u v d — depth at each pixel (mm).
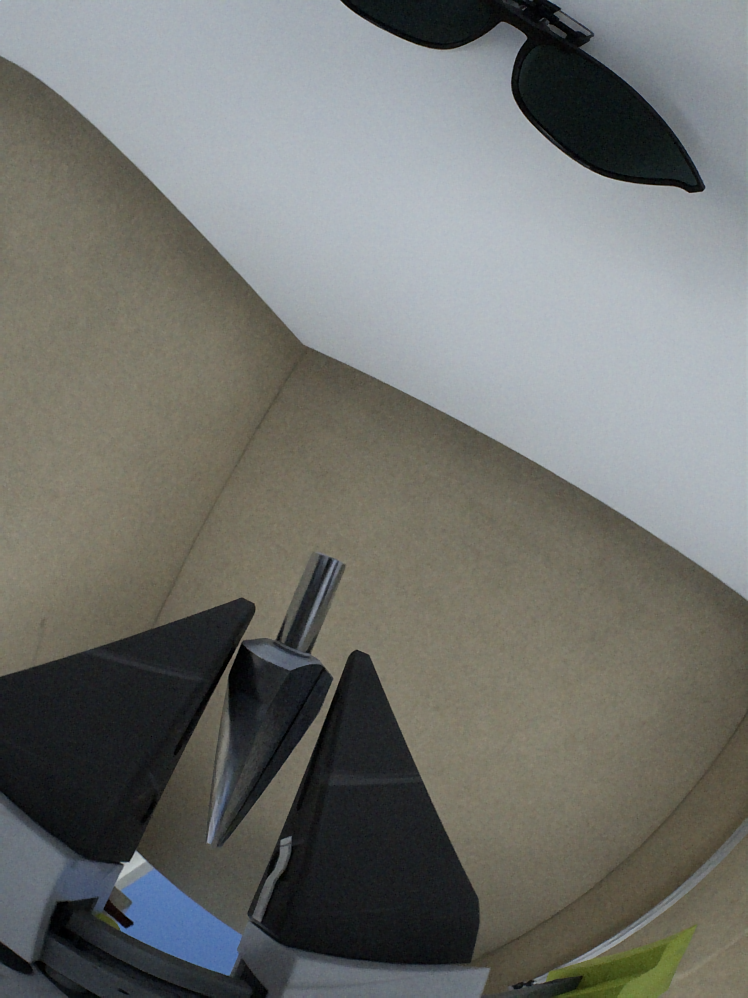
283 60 109
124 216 351
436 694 639
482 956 469
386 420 739
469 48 76
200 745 752
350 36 87
